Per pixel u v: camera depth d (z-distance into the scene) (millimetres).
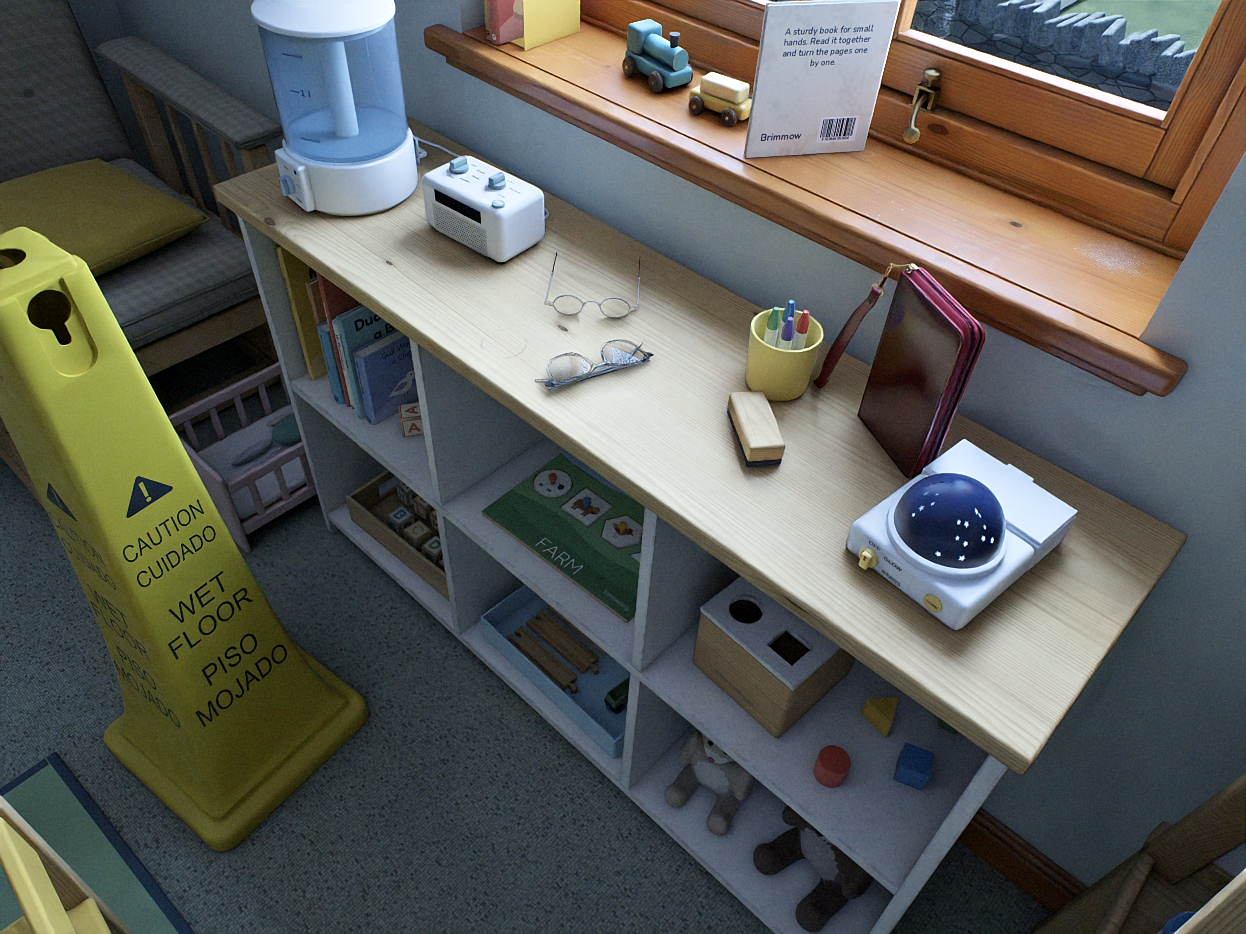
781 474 966
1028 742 761
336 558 1827
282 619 1723
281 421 1900
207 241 1836
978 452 937
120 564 1103
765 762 1128
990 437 1018
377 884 1398
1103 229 1022
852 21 1017
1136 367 868
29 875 898
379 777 1515
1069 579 882
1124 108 973
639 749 1382
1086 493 963
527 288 1184
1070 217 1040
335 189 1251
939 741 1156
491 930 1359
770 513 927
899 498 881
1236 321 823
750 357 1033
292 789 1482
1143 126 967
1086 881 1341
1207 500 924
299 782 1490
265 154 1795
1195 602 991
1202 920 667
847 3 1003
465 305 1153
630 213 1295
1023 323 924
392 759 1538
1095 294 935
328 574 1799
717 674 1182
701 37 1270
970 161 1094
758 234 1151
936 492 823
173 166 2159
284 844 1435
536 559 1334
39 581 1764
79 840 1426
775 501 939
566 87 1231
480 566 1570
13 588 1751
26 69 1886
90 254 1659
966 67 1061
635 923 1373
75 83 1953
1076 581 881
